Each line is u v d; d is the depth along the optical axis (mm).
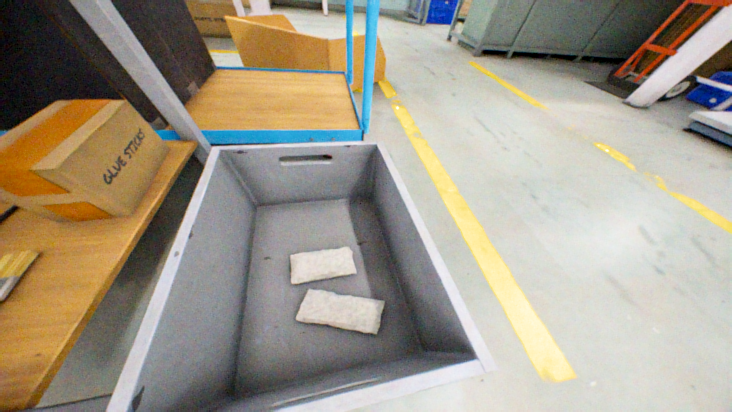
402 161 867
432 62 1883
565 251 632
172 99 447
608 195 826
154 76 405
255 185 559
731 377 449
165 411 230
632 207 789
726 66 1987
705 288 586
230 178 481
